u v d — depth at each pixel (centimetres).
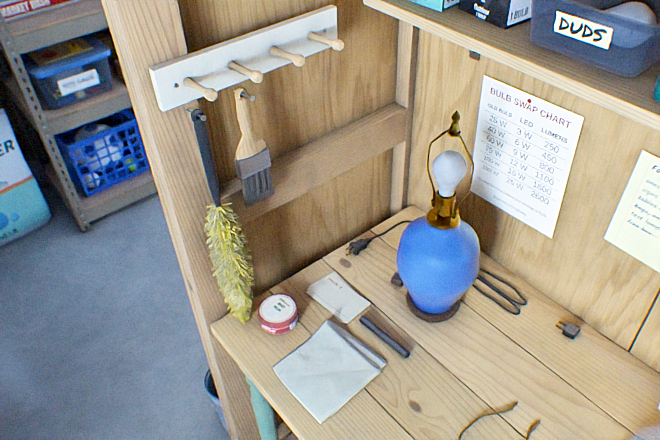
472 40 85.2
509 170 118.1
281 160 118.5
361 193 144.4
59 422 190.4
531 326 120.0
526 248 124.6
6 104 265.6
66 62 221.6
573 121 101.1
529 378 111.0
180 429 187.3
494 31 86.6
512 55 80.9
